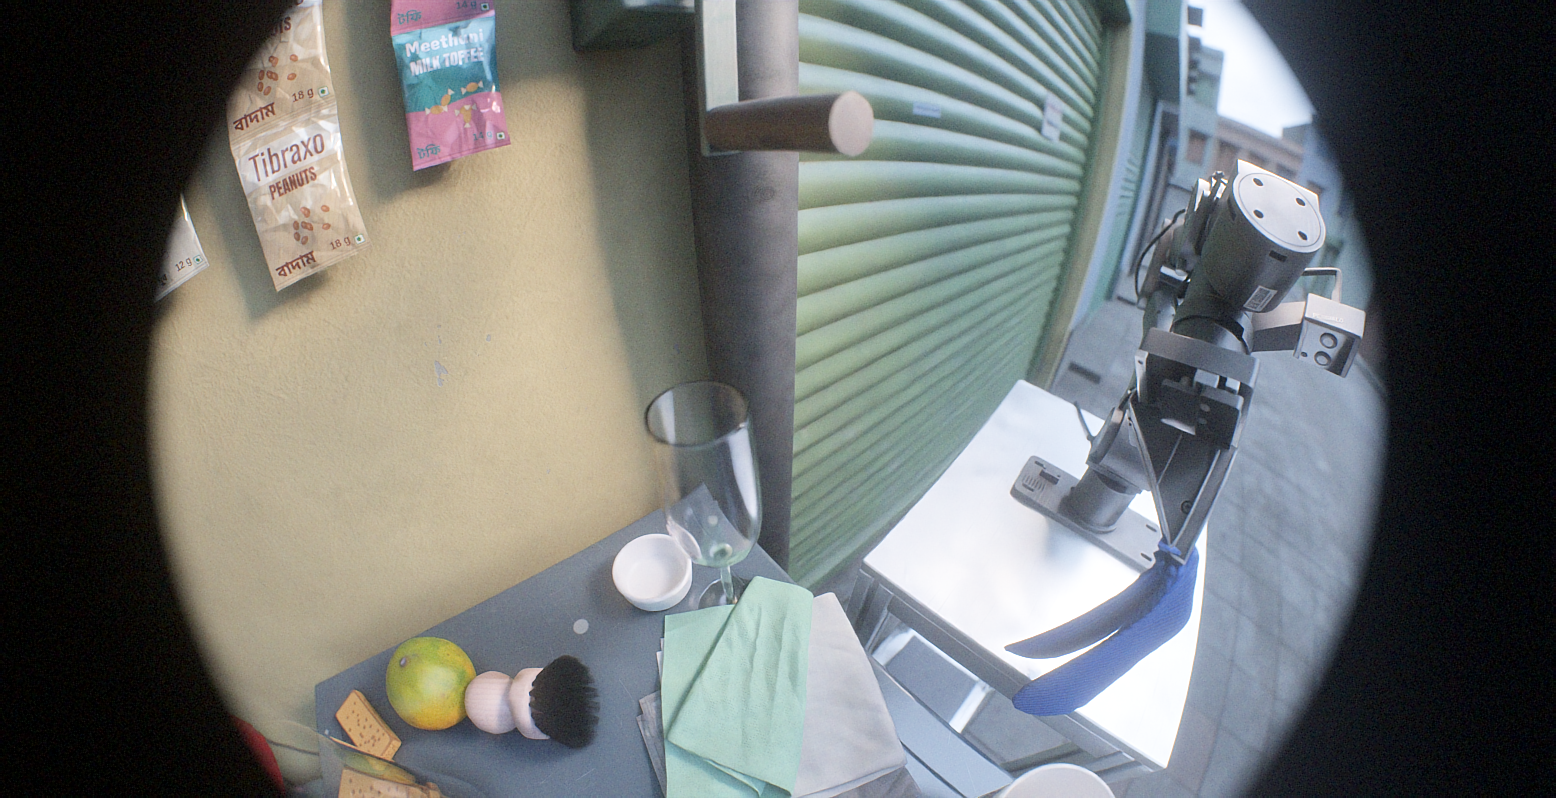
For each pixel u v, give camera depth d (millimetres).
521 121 206
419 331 226
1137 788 599
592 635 298
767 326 320
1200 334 161
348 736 173
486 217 224
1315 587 823
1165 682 202
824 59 459
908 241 786
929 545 352
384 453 238
